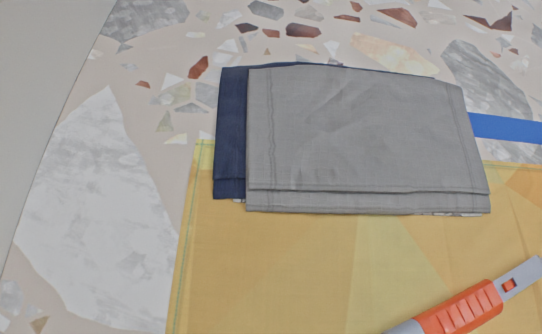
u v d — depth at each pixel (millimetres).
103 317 234
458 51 402
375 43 397
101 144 310
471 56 399
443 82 350
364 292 252
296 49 384
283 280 255
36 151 290
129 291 245
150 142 313
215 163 297
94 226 270
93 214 275
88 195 283
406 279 257
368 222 281
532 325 236
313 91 334
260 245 268
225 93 338
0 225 242
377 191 282
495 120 346
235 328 235
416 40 406
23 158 271
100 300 240
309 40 393
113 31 393
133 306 240
